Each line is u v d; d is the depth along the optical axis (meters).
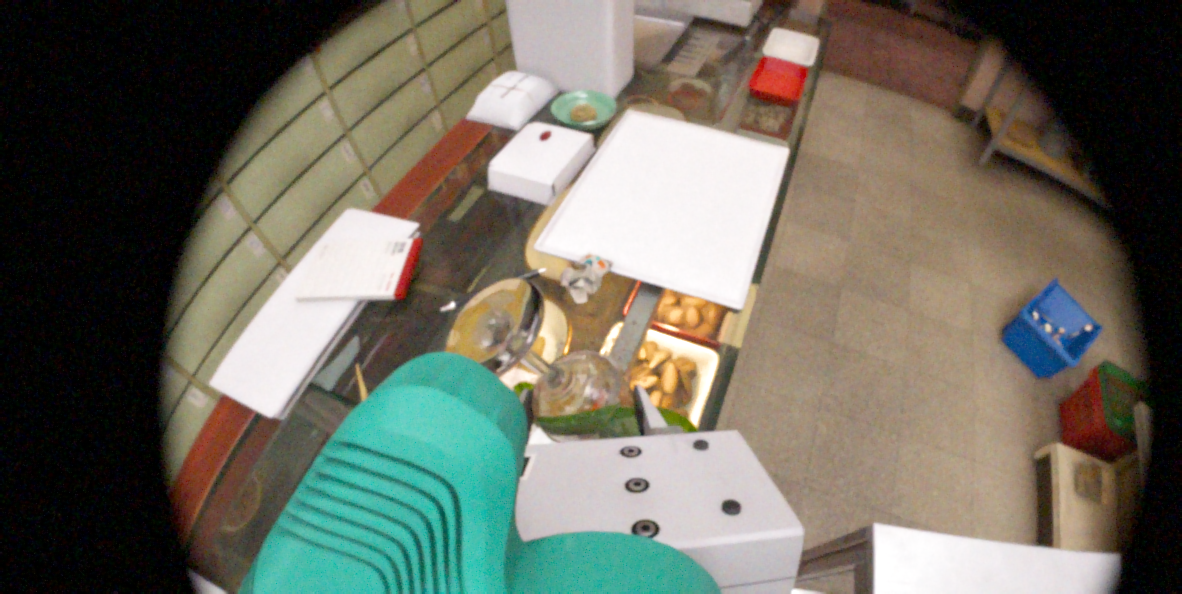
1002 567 0.444
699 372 0.730
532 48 0.692
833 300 1.787
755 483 0.141
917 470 1.467
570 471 0.147
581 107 0.697
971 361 1.688
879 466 1.468
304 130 1.212
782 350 1.663
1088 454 1.481
